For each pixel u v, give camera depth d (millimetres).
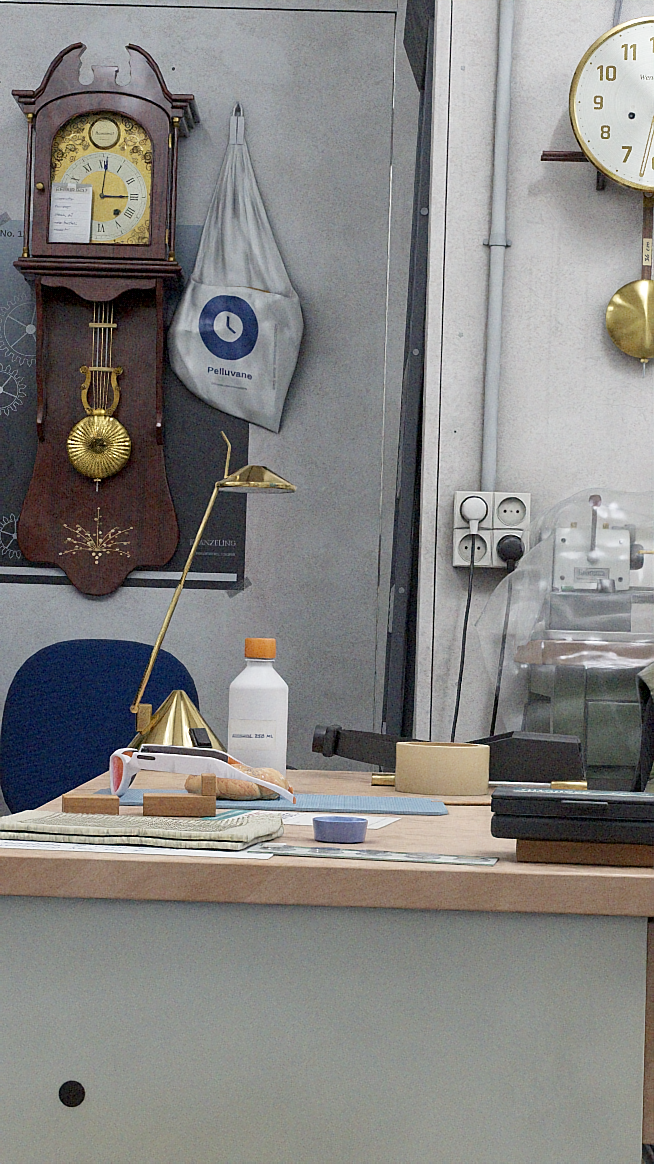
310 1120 1314
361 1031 1315
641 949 1314
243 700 1907
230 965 1318
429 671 2941
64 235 3677
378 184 3811
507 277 2958
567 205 2960
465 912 1316
